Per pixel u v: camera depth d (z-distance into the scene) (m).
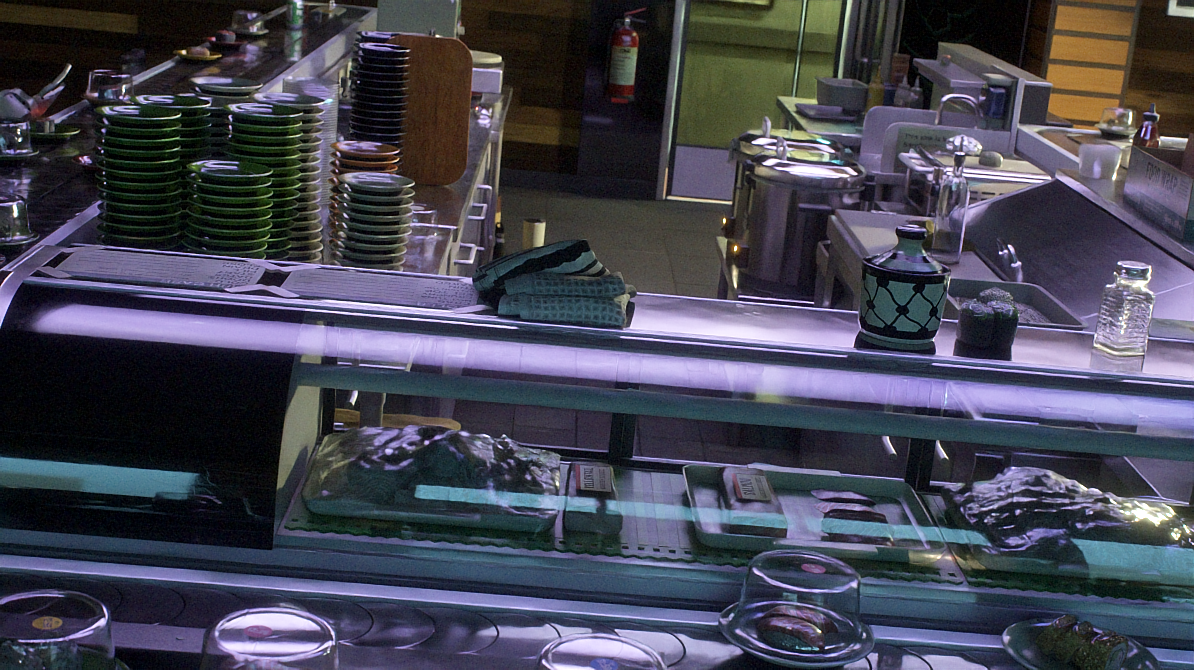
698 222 9.251
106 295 1.824
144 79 5.068
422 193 4.616
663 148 9.696
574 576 1.754
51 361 1.753
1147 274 1.947
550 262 1.915
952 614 1.769
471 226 5.290
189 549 1.742
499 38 9.542
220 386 1.754
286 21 6.773
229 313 1.816
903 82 6.594
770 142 5.895
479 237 6.003
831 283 4.708
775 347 1.859
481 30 9.530
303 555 1.745
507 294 1.902
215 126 3.381
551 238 8.507
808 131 6.289
